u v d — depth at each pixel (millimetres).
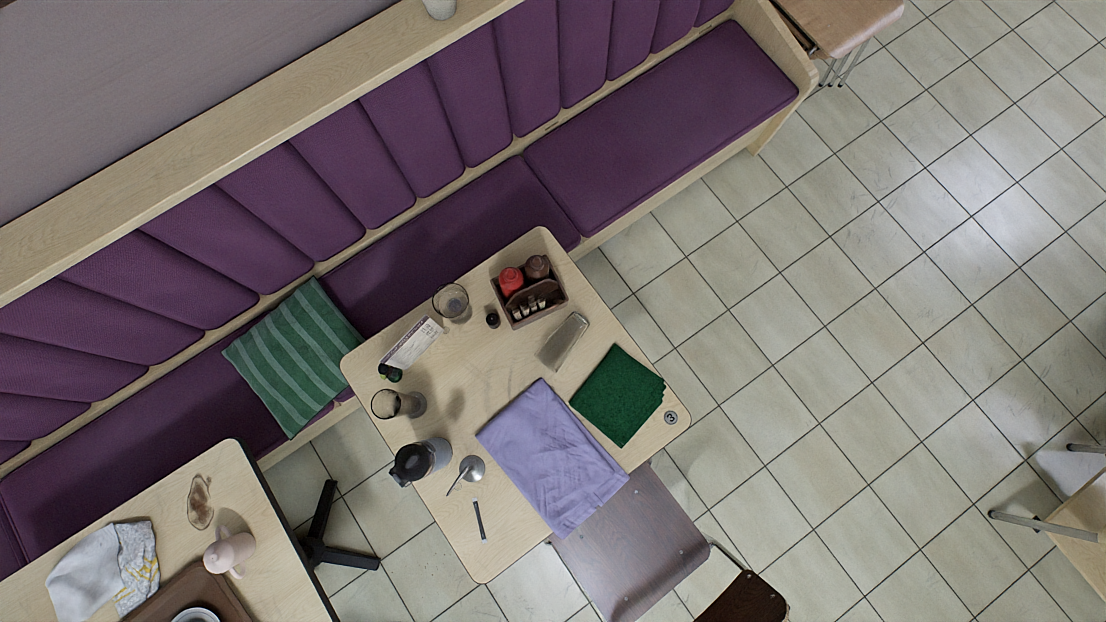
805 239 2095
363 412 1946
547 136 1712
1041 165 2165
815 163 2170
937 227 2105
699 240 2095
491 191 1651
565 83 1570
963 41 2300
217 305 1429
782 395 1956
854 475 1891
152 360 1449
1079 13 2331
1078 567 1670
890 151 2181
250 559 1149
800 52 1691
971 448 1912
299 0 996
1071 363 1980
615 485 1178
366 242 1615
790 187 2146
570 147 1692
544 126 1699
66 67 852
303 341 1443
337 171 1282
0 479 1477
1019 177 2153
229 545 1065
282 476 1896
